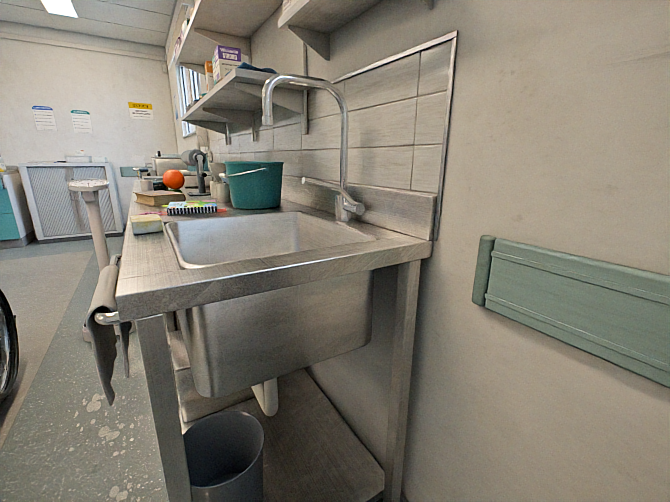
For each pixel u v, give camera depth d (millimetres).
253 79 966
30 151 4072
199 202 1129
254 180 1075
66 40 3998
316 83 781
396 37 727
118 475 1104
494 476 658
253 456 889
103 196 4234
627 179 415
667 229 389
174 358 1130
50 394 1478
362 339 765
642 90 391
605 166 433
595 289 445
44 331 2010
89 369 1654
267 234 1054
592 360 477
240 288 501
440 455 789
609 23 409
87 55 4131
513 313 554
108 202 4278
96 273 3016
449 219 668
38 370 1643
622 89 407
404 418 821
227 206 1182
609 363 459
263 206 1118
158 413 483
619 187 423
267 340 628
